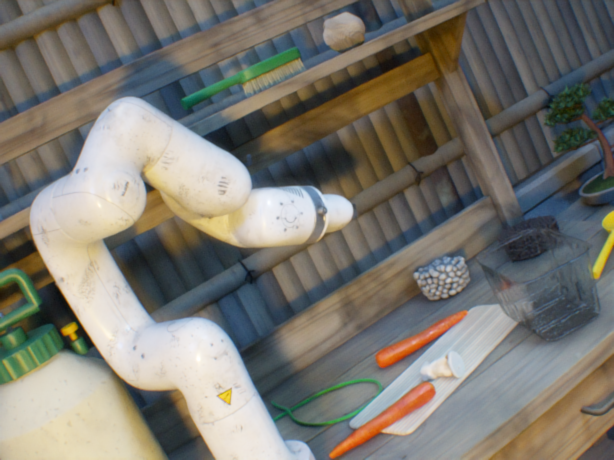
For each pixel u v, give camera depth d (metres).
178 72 1.242
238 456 0.815
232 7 1.517
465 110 1.455
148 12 1.446
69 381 0.844
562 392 0.913
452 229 1.464
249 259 1.513
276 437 0.842
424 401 0.984
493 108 1.787
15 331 0.864
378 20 1.650
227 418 0.807
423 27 1.276
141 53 1.442
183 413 1.235
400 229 1.676
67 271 0.843
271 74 1.233
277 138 1.306
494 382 0.976
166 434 1.222
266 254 1.523
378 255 1.649
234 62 1.516
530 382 0.932
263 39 1.306
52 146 1.363
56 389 0.832
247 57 1.527
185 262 1.466
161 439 1.218
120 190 0.757
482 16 1.783
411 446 0.919
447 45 1.405
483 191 1.516
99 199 0.745
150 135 0.804
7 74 1.329
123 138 0.781
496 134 1.779
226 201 0.876
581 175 1.867
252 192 0.940
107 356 0.868
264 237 0.924
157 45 1.450
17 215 0.998
